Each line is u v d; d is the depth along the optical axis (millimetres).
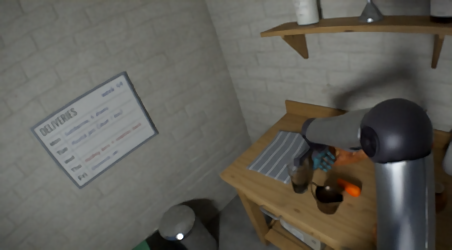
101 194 1079
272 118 1508
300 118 1227
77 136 927
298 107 1228
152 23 1082
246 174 974
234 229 1645
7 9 557
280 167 938
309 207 719
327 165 736
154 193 1338
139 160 1219
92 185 1031
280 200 790
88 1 812
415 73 649
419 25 421
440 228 446
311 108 1156
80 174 966
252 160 1045
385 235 209
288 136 1111
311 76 1055
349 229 590
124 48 1012
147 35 1082
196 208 1638
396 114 196
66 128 879
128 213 1224
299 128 1148
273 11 981
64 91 846
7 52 610
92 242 1065
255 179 929
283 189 832
